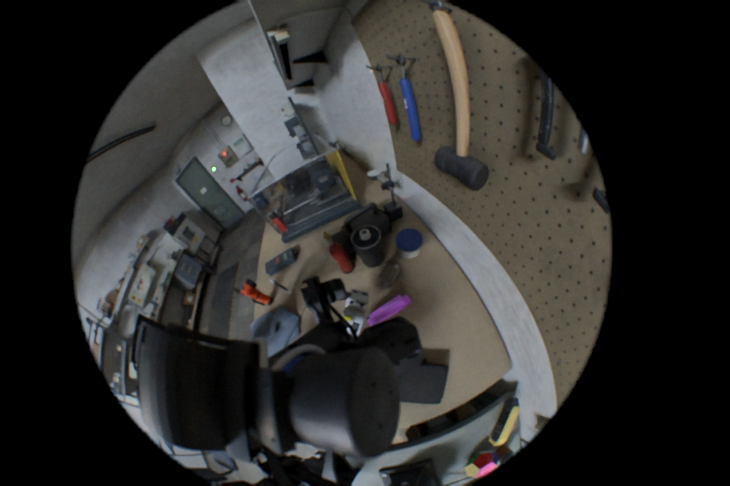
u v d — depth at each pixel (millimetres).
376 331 114
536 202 82
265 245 761
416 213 543
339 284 179
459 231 324
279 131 1138
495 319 239
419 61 102
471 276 326
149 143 662
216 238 3385
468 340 246
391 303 336
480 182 151
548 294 76
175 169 1874
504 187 129
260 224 2811
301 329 423
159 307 1066
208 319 1788
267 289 570
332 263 534
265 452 55
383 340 101
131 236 966
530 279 116
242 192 3018
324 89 671
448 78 93
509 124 67
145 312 953
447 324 293
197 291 2020
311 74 604
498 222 167
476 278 304
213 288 2214
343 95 513
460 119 113
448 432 130
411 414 190
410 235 424
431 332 299
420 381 218
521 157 77
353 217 446
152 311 1102
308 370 57
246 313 1596
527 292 123
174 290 1729
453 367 225
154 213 1554
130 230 946
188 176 2214
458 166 162
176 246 1796
